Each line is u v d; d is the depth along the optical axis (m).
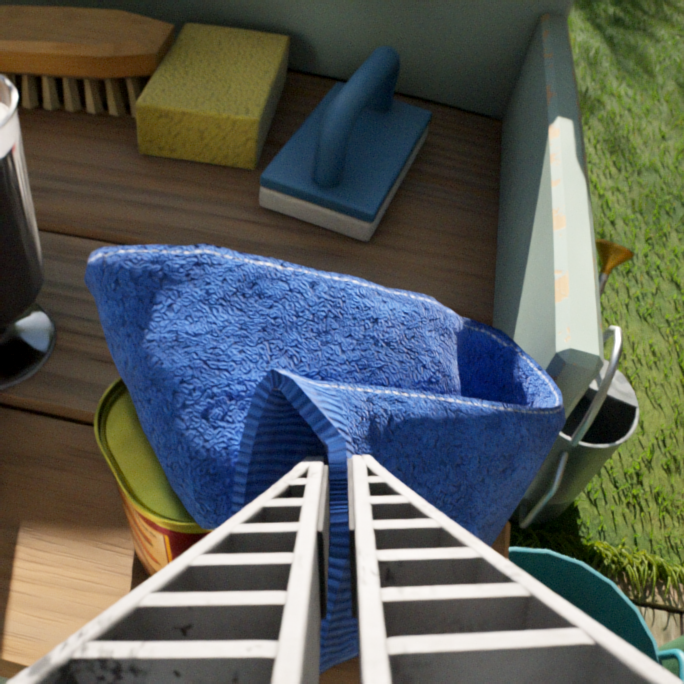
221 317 0.176
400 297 0.205
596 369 0.232
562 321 0.238
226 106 0.354
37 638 0.240
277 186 0.352
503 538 0.294
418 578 0.103
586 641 0.077
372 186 0.359
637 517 1.419
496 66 0.419
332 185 0.352
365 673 0.072
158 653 0.076
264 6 0.402
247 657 0.076
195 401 0.169
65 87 0.374
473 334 0.244
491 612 0.090
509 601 0.090
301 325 0.186
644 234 1.914
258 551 0.115
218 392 0.171
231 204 0.365
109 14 0.367
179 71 0.366
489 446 0.200
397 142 0.384
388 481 0.138
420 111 0.406
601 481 1.443
